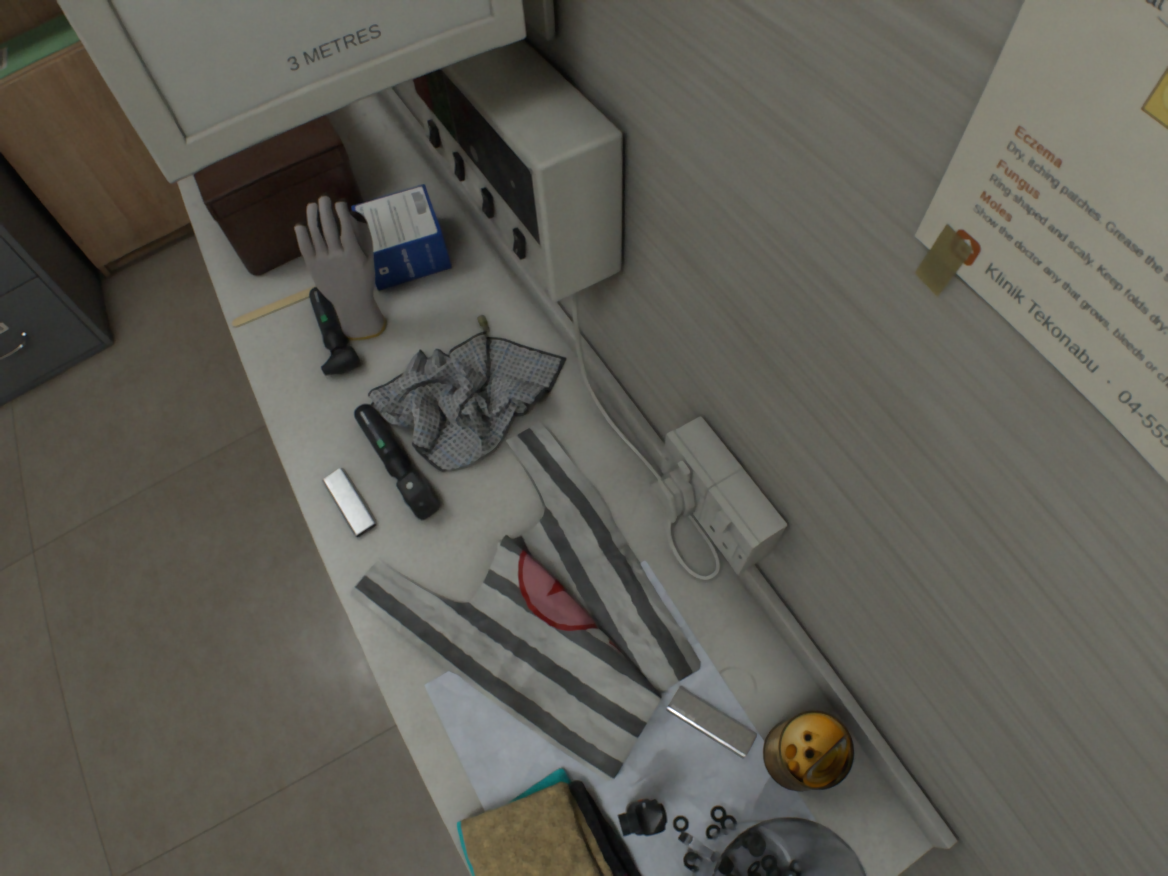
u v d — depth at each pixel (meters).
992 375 0.337
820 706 0.734
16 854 1.299
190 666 1.511
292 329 1.004
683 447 0.685
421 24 0.415
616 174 0.578
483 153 0.628
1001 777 0.507
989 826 0.561
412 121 1.167
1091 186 0.239
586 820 0.661
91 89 1.639
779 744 0.648
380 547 0.837
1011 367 0.324
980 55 0.255
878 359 0.415
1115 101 0.214
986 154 0.274
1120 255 0.242
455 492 0.870
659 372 0.755
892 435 0.439
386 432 0.885
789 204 0.417
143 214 2.006
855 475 0.503
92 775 1.390
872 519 0.510
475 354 0.943
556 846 0.639
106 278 2.110
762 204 0.441
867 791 0.690
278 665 1.512
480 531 0.844
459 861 1.316
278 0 0.356
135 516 1.697
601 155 0.551
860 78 0.317
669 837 0.677
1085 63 0.216
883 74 0.304
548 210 0.569
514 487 0.871
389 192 1.138
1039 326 0.294
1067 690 0.391
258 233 0.995
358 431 0.916
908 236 0.343
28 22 1.626
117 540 1.665
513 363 0.957
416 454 0.897
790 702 0.738
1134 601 0.315
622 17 0.468
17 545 1.663
